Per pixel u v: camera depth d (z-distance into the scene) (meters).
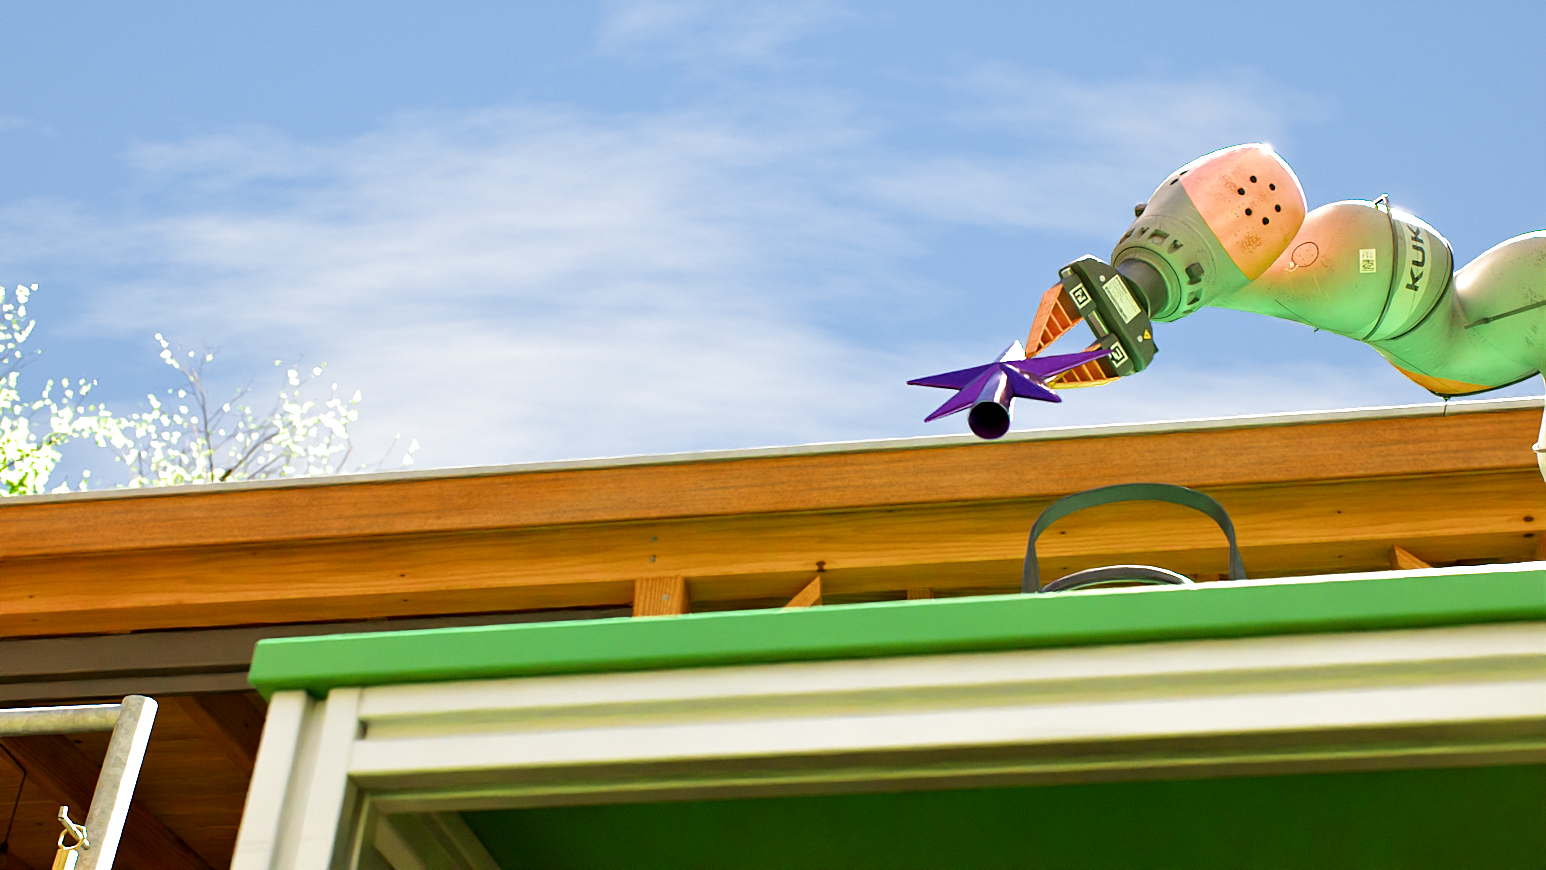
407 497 3.680
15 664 3.896
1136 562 3.566
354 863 0.743
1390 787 0.846
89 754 4.885
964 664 0.725
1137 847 0.921
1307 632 0.710
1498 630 0.697
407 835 0.811
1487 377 1.621
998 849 0.927
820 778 0.735
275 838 0.726
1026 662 0.721
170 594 3.809
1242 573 1.101
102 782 1.828
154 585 3.833
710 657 0.739
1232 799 0.862
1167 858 0.934
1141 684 0.714
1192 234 1.397
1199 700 0.697
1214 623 0.708
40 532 3.764
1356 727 0.680
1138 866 0.946
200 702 4.251
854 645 0.729
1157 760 0.715
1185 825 0.893
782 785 0.740
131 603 3.808
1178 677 0.708
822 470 3.569
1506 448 3.363
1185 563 3.566
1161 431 3.500
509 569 3.722
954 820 0.893
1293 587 0.713
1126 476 3.448
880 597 4.020
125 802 1.828
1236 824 0.891
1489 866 0.936
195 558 3.867
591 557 3.711
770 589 3.691
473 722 0.758
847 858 0.943
